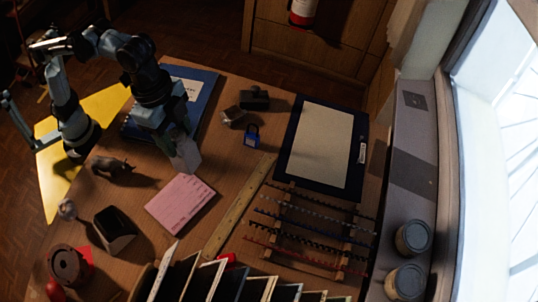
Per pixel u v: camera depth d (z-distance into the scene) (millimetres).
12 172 1334
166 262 474
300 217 737
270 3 1723
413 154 891
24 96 1648
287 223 724
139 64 395
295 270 665
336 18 1676
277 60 2066
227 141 823
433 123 980
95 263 592
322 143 858
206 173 765
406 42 818
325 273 661
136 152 766
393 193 807
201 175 760
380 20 1582
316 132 876
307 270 660
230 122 825
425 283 616
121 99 1011
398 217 769
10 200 1239
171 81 467
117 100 1006
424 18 697
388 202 790
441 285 612
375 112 1548
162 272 456
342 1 1568
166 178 741
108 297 556
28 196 1291
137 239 646
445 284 605
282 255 681
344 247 692
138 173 735
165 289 562
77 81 1778
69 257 517
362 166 837
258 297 451
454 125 885
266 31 1910
